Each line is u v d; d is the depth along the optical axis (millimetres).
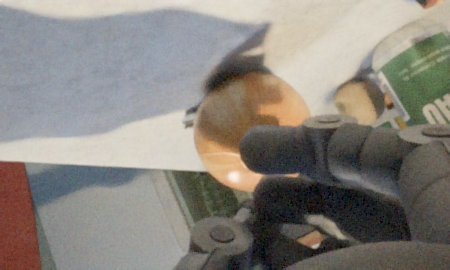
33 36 137
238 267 113
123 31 158
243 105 223
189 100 261
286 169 113
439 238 55
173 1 155
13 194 651
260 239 126
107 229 1671
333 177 109
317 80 365
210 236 116
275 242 125
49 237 1734
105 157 289
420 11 315
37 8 126
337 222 116
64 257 1702
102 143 260
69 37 146
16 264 618
